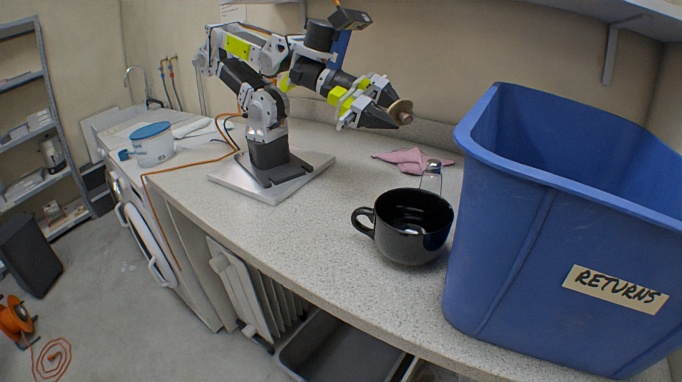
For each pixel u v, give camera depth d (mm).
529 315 228
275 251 444
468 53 649
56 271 1213
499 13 548
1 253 801
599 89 473
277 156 639
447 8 618
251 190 575
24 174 1425
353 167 700
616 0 236
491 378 254
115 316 1125
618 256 146
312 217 524
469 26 611
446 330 311
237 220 513
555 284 195
